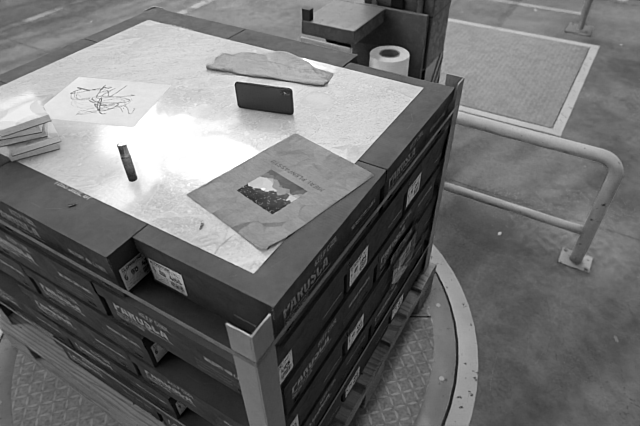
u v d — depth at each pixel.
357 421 1.545
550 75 3.247
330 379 1.226
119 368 1.269
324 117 1.198
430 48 2.302
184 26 1.650
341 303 1.090
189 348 0.932
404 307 1.692
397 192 1.176
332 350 1.144
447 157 1.485
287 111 1.201
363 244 1.071
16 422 1.564
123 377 1.328
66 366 1.547
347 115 1.203
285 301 0.810
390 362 1.697
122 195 0.989
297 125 1.173
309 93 1.289
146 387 1.237
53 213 0.953
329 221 0.922
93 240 0.896
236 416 1.031
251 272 0.831
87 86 1.340
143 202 0.972
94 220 0.936
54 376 1.682
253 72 1.372
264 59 1.425
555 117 2.859
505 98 3.033
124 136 1.151
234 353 0.796
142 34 1.604
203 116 1.212
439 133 1.348
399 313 1.680
